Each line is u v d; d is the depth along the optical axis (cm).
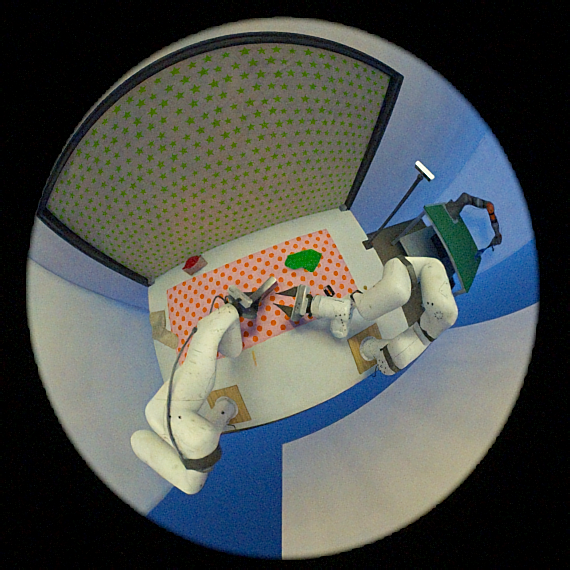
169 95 11.0
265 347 70.7
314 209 88.8
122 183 25.0
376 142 43.5
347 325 48.1
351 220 91.8
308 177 63.4
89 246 28.9
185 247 73.3
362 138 44.6
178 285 79.3
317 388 64.9
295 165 54.8
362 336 70.4
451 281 168.1
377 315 36.2
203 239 75.2
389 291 30.3
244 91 20.2
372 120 34.4
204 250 83.7
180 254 75.9
